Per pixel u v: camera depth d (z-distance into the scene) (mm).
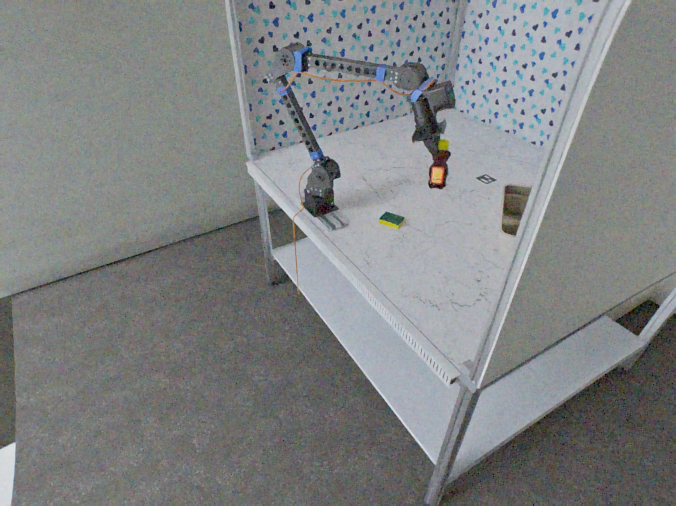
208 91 2452
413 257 1440
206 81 2417
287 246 2447
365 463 1729
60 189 2322
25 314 2385
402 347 1877
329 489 1653
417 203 1702
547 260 834
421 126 1246
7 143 2095
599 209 827
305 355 2144
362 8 1933
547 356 1834
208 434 1831
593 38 575
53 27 1956
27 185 2231
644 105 691
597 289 1091
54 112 2121
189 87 2387
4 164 2134
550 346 1175
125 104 2265
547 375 1760
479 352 995
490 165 1940
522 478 1679
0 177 2155
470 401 1115
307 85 1999
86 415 1907
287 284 2550
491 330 943
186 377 2054
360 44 2024
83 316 2369
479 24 2148
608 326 1961
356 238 1526
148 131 2398
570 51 1813
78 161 2294
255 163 1982
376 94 2225
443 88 1164
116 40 2095
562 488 1654
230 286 2543
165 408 1929
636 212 933
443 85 1174
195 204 2793
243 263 2706
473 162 1965
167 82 2314
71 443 1810
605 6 553
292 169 1935
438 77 2376
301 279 2227
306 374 2058
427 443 1543
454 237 1524
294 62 1313
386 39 2080
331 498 1628
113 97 2218
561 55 1850
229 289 2523
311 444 1792
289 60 1315
